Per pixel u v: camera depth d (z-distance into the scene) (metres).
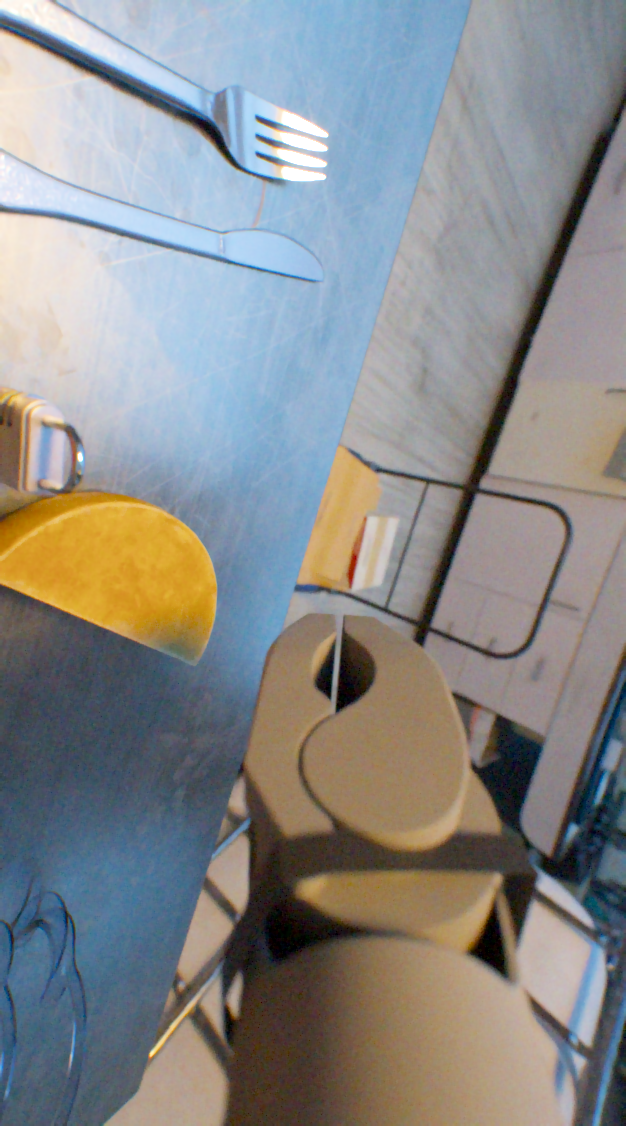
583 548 2.304
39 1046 0.366
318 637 0.200
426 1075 0.093
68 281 0.237
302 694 0.162
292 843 0.116
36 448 0.204
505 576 2.486
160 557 0.278
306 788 0.132
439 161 1.776
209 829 0.431
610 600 2.217
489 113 1.897
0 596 0.253
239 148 0.277
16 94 0.212
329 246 0.341
